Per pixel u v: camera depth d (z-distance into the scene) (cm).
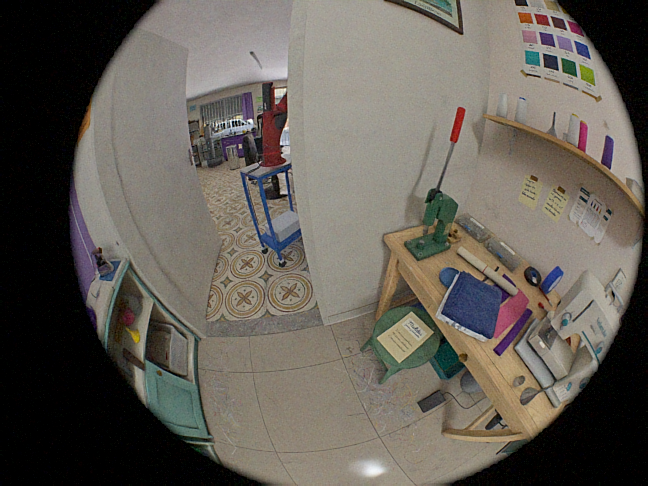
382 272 95.0
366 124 51.8
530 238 55.1
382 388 67.8
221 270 132.9
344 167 56.8
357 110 48.6
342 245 73.6
